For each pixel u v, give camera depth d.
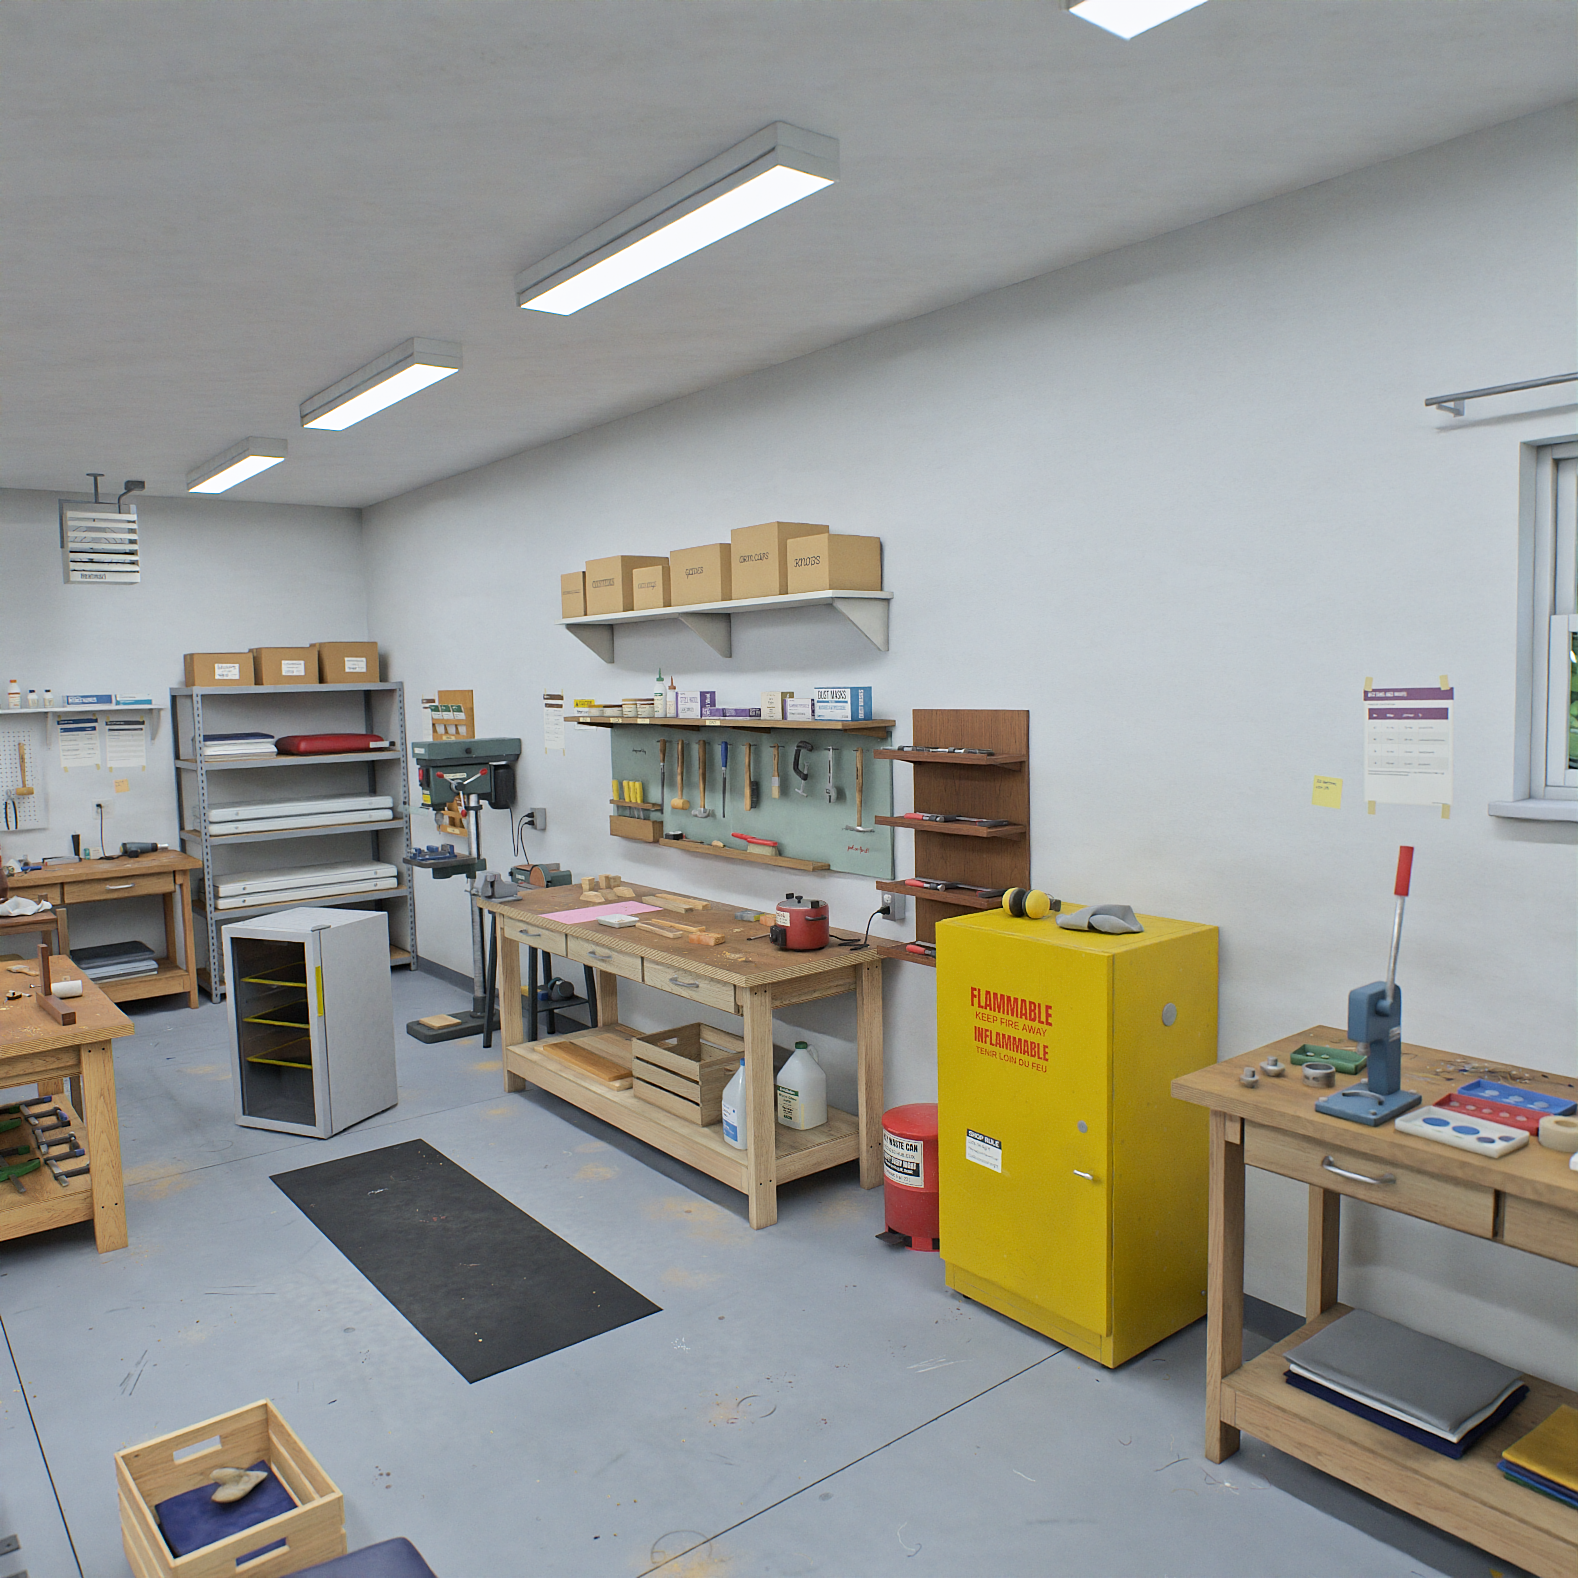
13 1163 4.251
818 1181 4.501
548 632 6.289
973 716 4.025
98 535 6.550
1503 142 2.684
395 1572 2.223
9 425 5.354
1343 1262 3.171
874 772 4.416
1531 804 2.705
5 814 6.959
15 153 2.654
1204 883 3.420
